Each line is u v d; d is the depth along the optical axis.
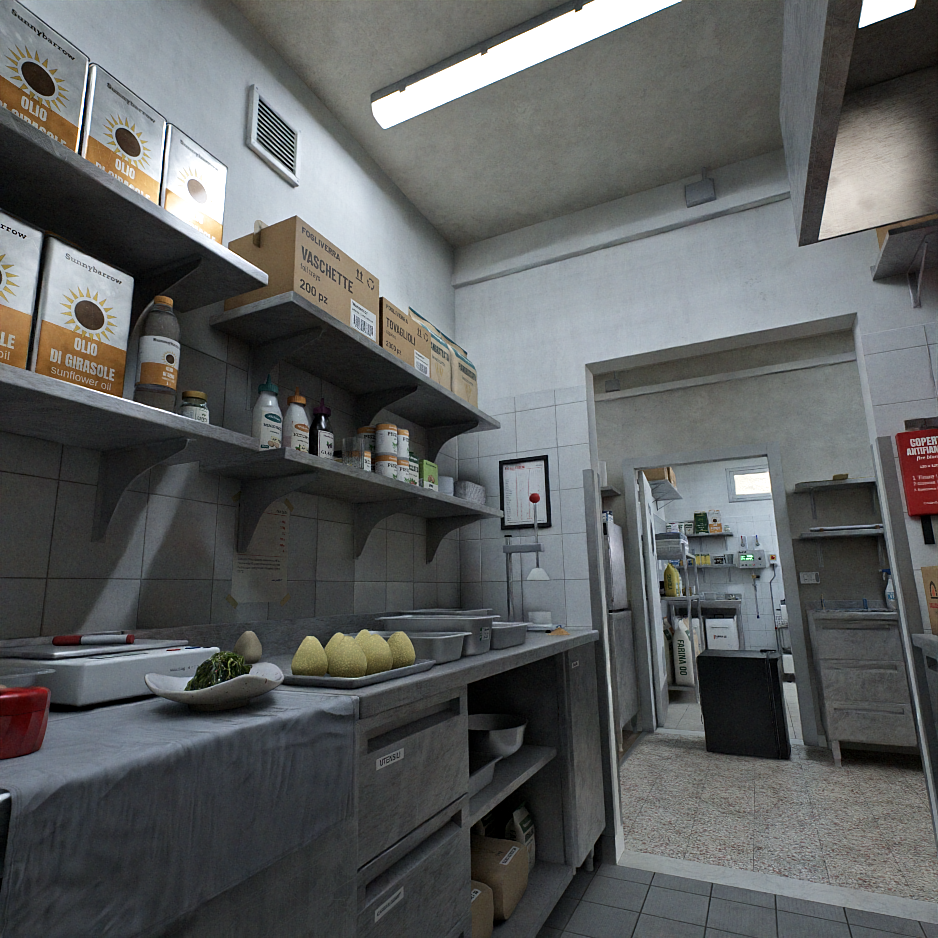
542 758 1.860
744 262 2.480
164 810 0.641
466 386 2.588
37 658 0.979
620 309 2.689
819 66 1.123
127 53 1.479
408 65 2.065
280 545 1.764
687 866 2.280
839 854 2.359
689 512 8.194
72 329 1.062
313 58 2.031
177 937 0.642
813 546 4.156
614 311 2.701
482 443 2.884
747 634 7.622
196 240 1.225
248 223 1.796
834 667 3.560
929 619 2.004
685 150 2.492
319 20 1.898
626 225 2.746
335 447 2.057
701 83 2.164
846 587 4.029
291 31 1.933
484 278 3.017
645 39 1.986
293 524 1.827
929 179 1.583
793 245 2.405
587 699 2.254
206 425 1.197
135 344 1.407
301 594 1.827
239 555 1.620
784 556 4.214
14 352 0.973
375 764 1.027
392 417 2.416
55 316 1.037
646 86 2.171
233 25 1.830
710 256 2.548
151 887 0.619
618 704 3.915
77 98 1.128
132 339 1.401
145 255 1.269
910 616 2.026
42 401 0.962
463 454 2.921
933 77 1.620
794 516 4.239
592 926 1.888
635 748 3.973
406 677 1.180
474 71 1.993
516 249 2.992
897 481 2.108
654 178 2.658
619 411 4.944
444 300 2.995
